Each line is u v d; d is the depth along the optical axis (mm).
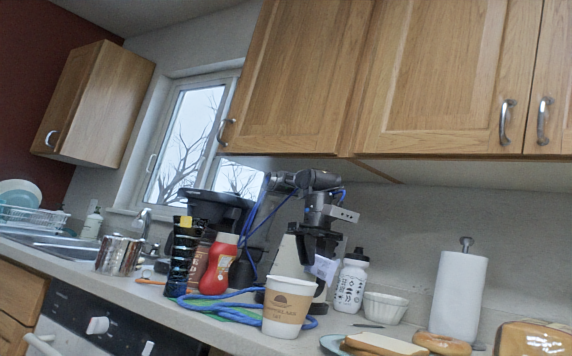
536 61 836
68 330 1020
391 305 1045
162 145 2320
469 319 939
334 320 977
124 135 2331
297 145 1141
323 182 918
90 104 2183
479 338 1014
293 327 710
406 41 1049
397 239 1239
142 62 2388
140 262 1237
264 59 1355
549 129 782
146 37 2648
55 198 2555
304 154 1142
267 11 1420
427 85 966
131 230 2025
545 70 820
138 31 2675
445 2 1011
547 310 970
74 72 2272
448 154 892
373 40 1129
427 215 1210
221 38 2141
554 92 798
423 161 960
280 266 1042
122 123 2318
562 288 967
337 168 1219
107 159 2266
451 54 955
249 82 1352
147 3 2304
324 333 808
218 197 1287
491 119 853
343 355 602
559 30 830
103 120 2239
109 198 2276
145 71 2404
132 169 2299
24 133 2412
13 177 2383
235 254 1058
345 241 1334
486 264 980
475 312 947
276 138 1197
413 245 1205
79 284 1004
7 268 1319
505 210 1092
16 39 2357
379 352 616
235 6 2162
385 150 974
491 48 908
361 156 1031
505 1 927
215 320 755
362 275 1149
